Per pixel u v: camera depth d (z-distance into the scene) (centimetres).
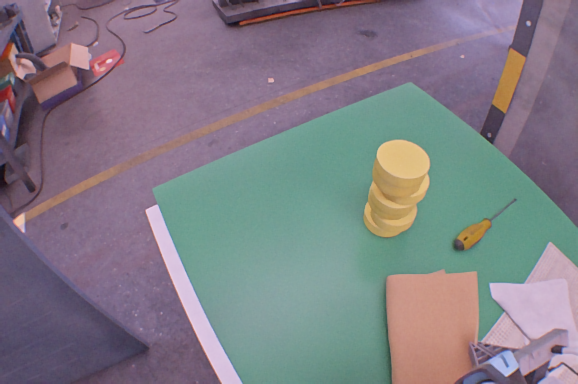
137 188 180.4
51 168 194.1
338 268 62.7
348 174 77.7
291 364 51.4
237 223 70.0
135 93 242.3
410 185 52.8
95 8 413.0
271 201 73.4
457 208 70.3
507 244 63.5
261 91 234.0
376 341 53.3
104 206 172.6
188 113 221.5
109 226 164.0
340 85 236.2
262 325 56.0
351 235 67.3
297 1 309.8
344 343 53.4
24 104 253.7
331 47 273.5
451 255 63.1
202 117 217.9
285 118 213.9
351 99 225.2
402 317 50.6
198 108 224.5
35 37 313.9
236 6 307.7
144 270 147.8
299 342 53.9
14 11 199.5
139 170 189.3
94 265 148.8
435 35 293.0
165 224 72.9
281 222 69.9
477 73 249.8
